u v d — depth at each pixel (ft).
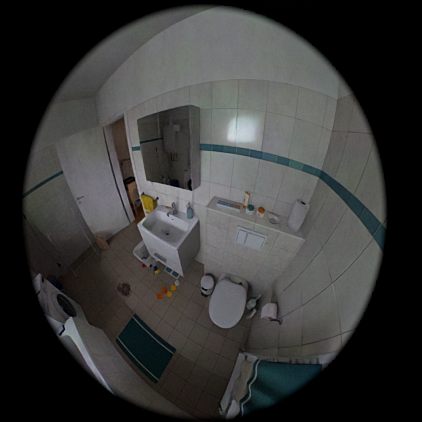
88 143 4.046
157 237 3.529
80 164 4.042
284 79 1.318
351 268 0.684
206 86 2.069
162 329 3.393
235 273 3.919
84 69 1.486
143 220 4.160
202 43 1.456
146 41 1.623
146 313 3.786
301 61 0.931
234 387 1.360
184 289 4.805
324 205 1.587
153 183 4.647
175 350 2.830
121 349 2.440
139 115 3.256
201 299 4.472
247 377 1.264
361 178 0.689
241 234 2.873
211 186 3.442
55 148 2.837
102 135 4.546
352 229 0.808
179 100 2.503
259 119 2.007
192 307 4.191
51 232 3.364
